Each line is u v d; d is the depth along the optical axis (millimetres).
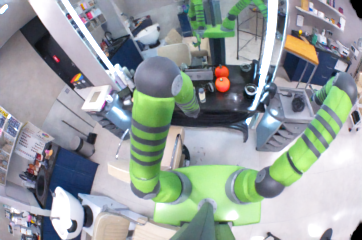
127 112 1818
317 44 923
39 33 1082
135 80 253
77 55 1063
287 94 809
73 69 3476
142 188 389
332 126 151
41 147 1403
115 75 1147
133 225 1148
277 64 707
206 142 1747
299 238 581
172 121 1520
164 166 1102
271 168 317
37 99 1350
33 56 1116
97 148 2262
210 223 172
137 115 276
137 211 1494
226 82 914
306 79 1504
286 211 914
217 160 1578
